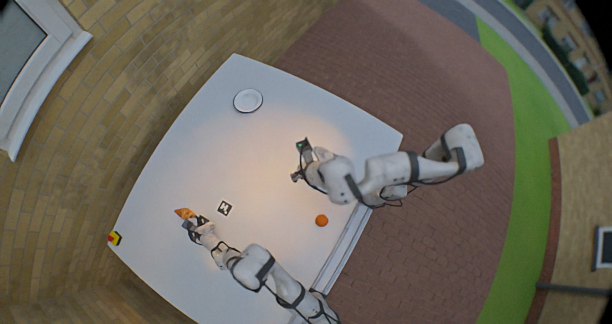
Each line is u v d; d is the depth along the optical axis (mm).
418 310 1689
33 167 424
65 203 663
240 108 1148
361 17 2511
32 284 456
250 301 961
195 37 990
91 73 538
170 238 1008
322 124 1173
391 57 2332
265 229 1043
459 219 1905
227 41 1277
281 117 1172
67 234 714
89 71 523
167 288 947
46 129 438
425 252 1822
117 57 619
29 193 427
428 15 2753
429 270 1782
